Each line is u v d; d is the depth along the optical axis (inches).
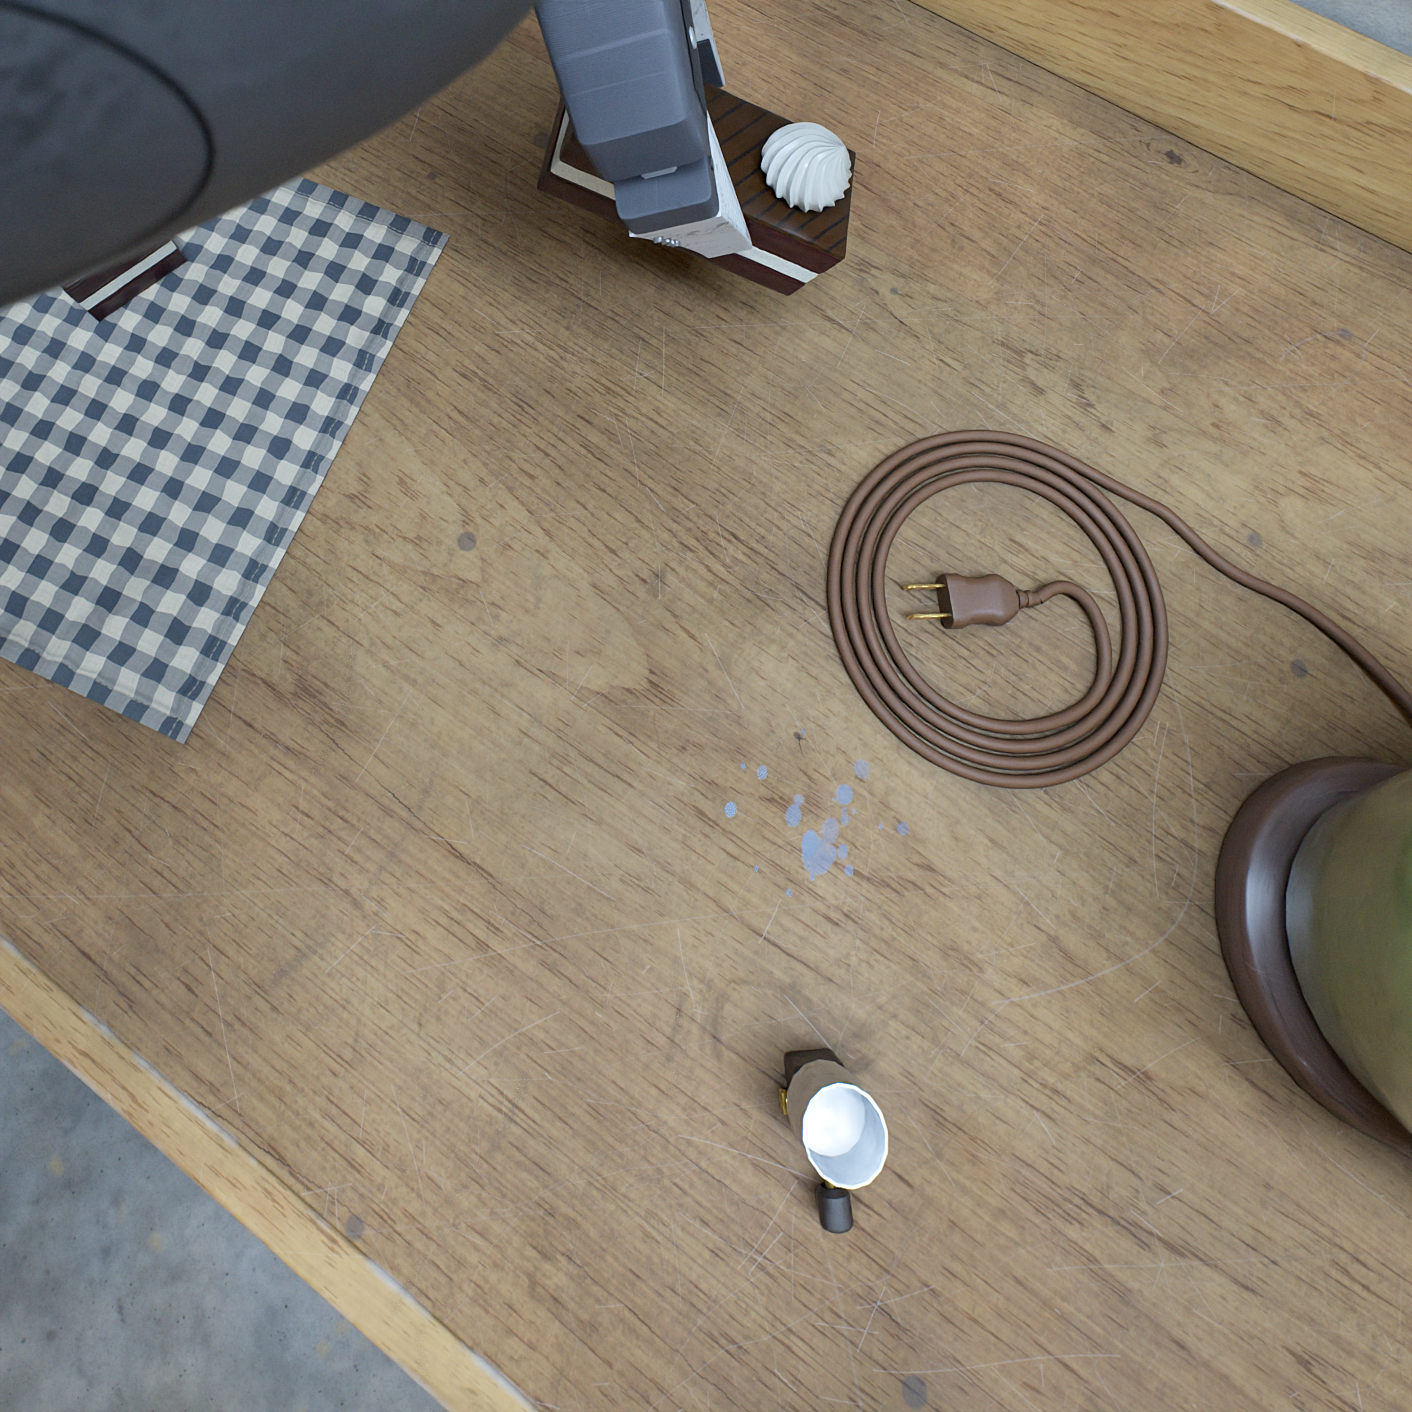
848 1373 14.60
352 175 21.29
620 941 16.45
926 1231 15.15
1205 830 16.98
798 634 18.09
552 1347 14.70
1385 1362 14.62
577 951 16.40
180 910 16.62
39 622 18.15
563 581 18.42
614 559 18.55
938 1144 15.51
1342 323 20.08
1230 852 16.57
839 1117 14.86
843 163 15.42
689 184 11.14
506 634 18.11
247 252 20.63
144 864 16.86
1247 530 18.68
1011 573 18.43
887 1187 15.33
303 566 18.53
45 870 16.83
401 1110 15.67
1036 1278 14.96
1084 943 16.42
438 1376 14.61
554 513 18.84
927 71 22.13
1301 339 19.96
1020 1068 15.84
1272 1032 15.58
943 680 17.81
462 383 19.72
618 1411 14.46
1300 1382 14.56
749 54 22.29
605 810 17.12
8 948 16.47
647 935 16.48
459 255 20.65
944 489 18.97
